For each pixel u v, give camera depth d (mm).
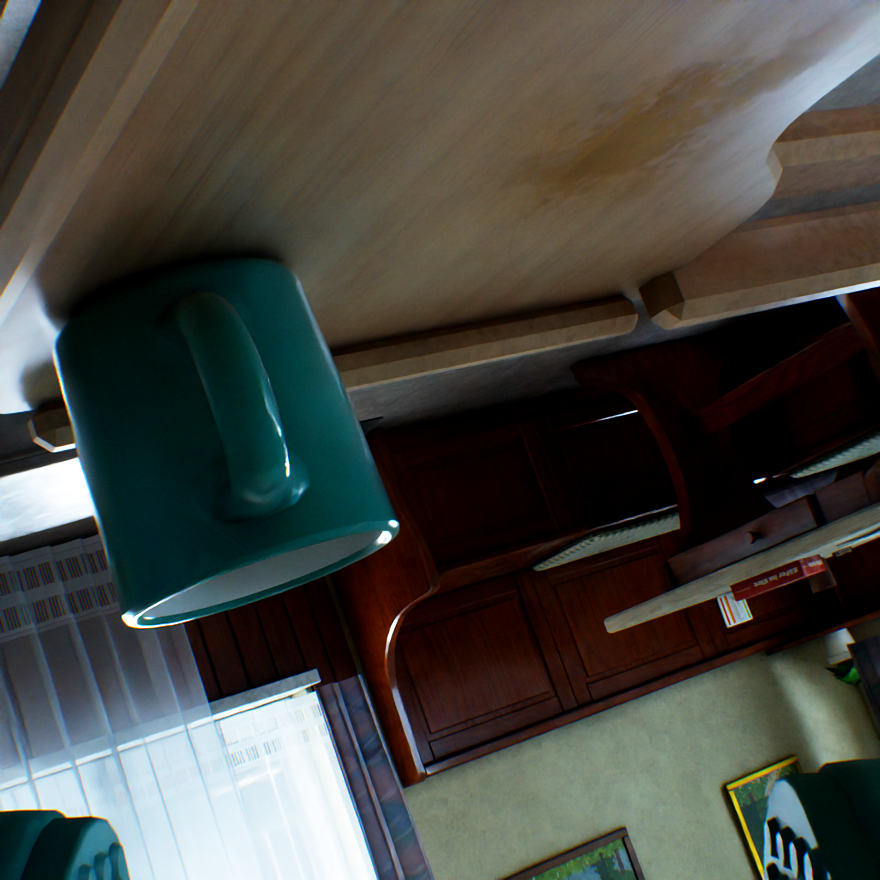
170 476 327
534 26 289
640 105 347
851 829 105
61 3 236
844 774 111
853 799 107
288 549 324
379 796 4397
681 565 4336
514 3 277
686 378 4651
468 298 454
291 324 345
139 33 218
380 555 4483
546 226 412
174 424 328
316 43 265
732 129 389
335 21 259
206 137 285
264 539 322
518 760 4868
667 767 5128
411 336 470
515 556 4541
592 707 4947
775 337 4996
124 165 284
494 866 4706
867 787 108
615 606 5154
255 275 344
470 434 4577
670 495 4864
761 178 441
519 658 4909
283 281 351
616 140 364
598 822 4932
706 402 4658
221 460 325
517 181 369
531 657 4931
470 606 4892
